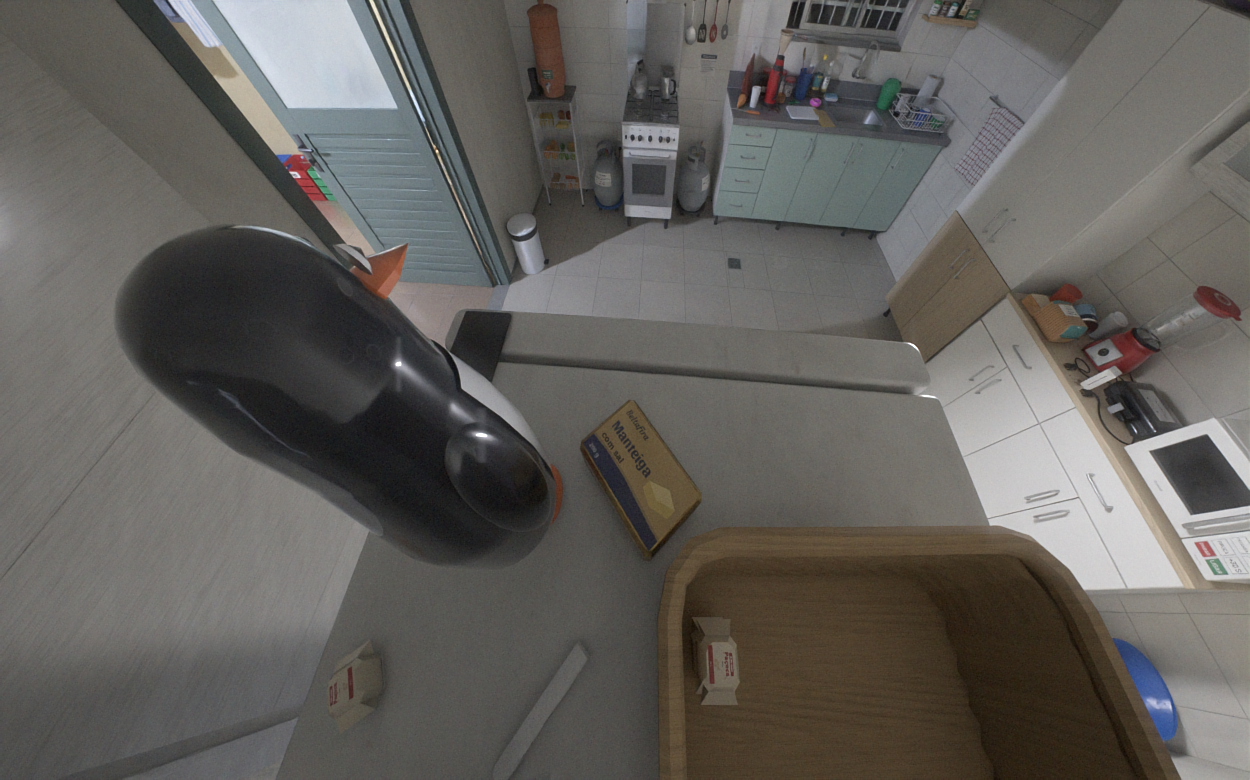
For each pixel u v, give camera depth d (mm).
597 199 3262
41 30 543
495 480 129
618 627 218
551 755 187
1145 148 1142
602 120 2939
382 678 200
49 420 530
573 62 2606
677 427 287
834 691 198
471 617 219
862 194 2760
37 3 536
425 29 1568
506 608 222
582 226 3171
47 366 524
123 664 633
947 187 2366
